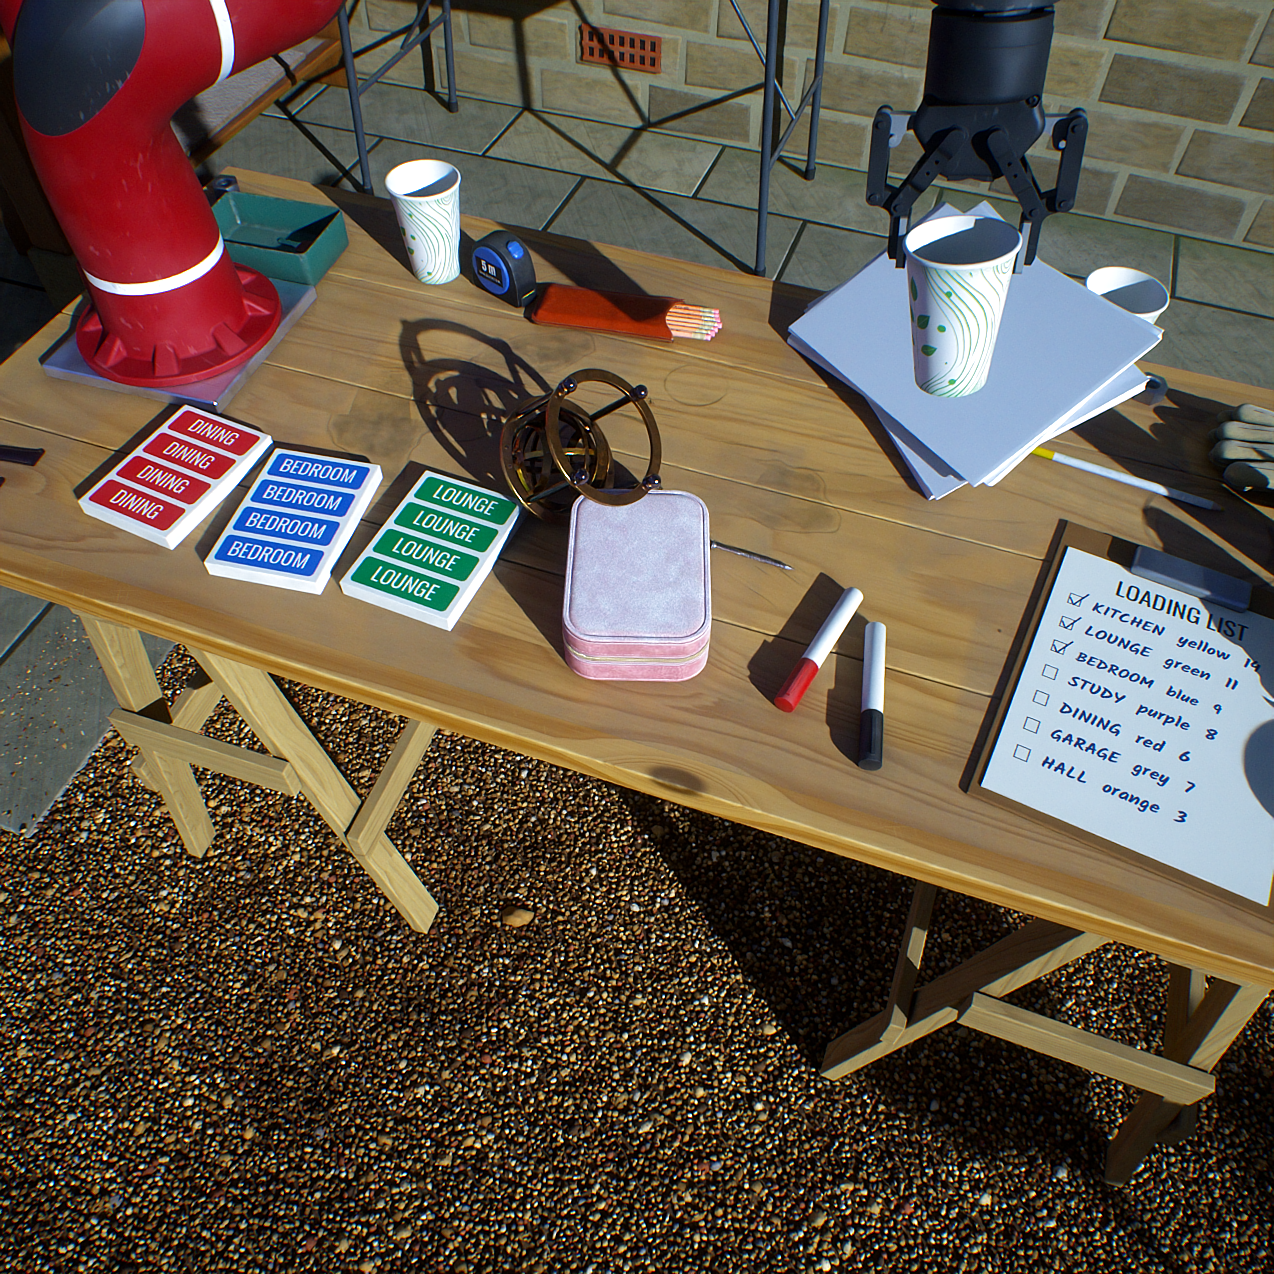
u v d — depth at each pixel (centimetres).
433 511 91.1
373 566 87.1
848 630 86.2
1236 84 232.3
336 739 167.2
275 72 272.3
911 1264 124.5
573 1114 134.5
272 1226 125.1
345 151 278.2
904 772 78.2
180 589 87.2
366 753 166.3
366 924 148.5
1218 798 76.7
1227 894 72.3
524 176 271.8
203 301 99.5
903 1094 136.6
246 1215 126.2
